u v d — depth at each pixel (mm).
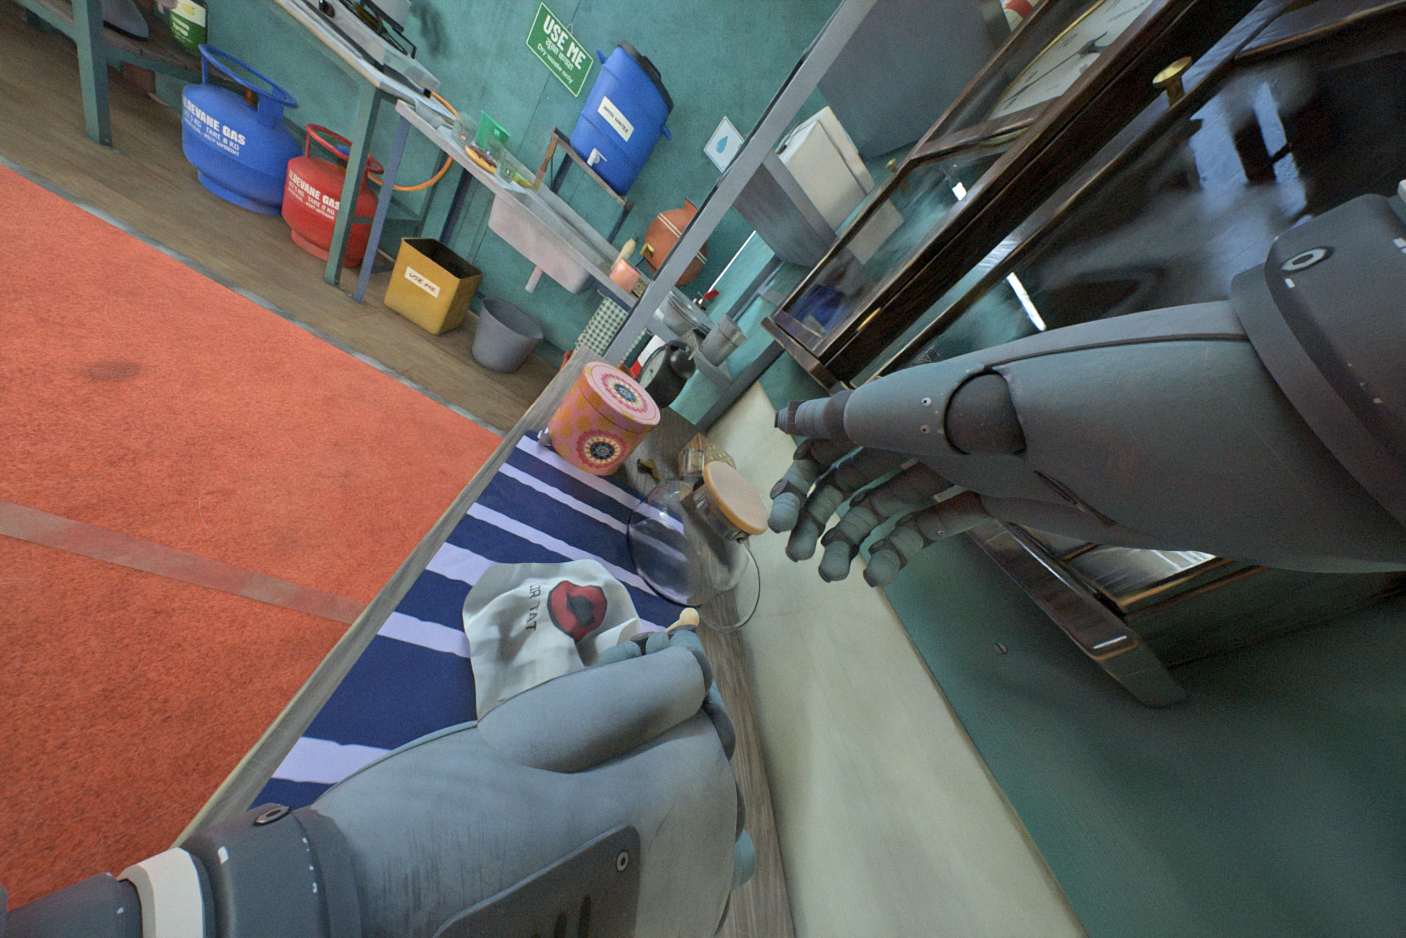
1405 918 112
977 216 322
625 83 1166
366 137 1091
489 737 71
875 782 245
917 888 205
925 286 356
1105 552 139
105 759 472
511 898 57
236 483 753
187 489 697
